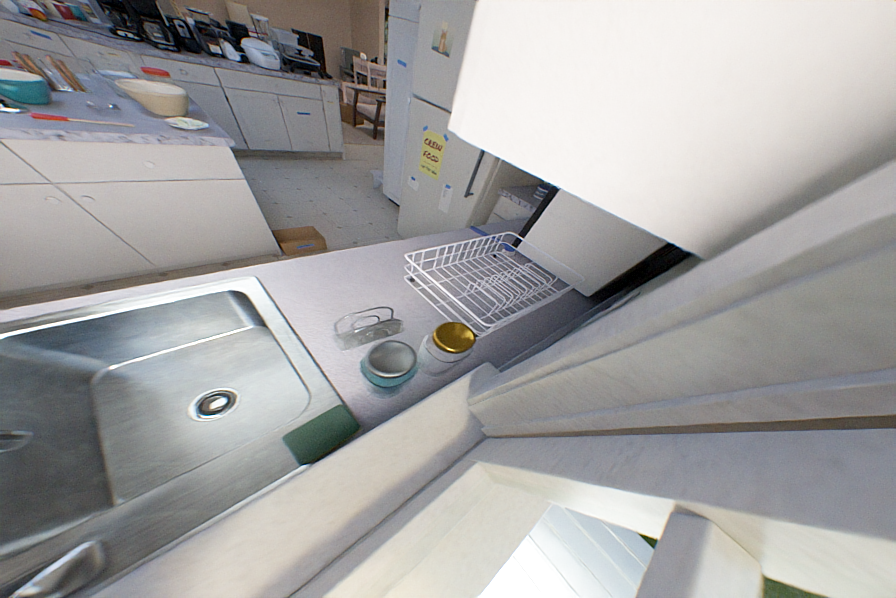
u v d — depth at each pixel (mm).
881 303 63
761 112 131
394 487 249
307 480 239
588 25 160
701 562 68
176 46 1962
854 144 118
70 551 270
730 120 139
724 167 149
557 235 787
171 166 1088
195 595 181
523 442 213
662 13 138
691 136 152
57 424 425
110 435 476
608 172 191
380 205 2676
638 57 152
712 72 136
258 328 693
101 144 935
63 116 902
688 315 98
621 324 128
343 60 5927
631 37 150
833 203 80
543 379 178
